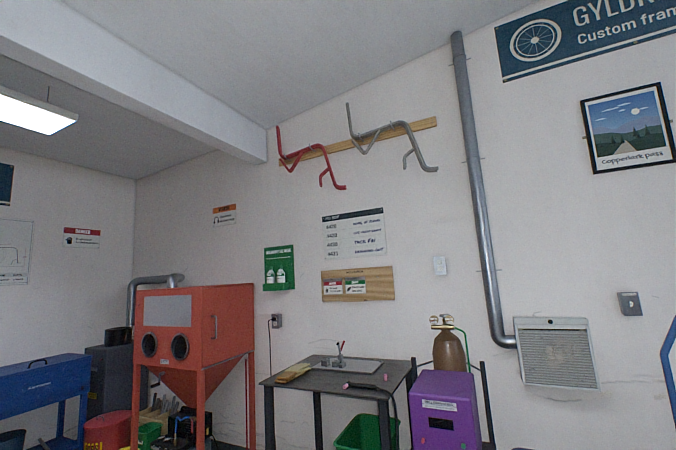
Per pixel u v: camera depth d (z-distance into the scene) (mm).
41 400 2206
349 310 2147
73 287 2825
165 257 3096
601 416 1498
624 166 1559
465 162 1917
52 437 2567
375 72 2205
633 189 1543
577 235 1623
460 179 1918
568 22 1750
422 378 1467
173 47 1712
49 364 2283
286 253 2432
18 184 2571
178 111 1874
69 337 2753
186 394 2201
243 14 1593
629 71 1605
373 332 2053
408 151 2004
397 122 2058
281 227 2493
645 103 1555
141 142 2663
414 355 1919
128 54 1631
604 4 1685
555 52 1762
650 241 1493
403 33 1900
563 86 1730
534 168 1746
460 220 1891
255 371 2443
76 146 2620
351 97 2341
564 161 1687
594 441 1499
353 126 2303
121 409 2695
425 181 2015
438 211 1956
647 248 1495
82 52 1431
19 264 2513
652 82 1559
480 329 1774
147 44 1666
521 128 1800
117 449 2311
